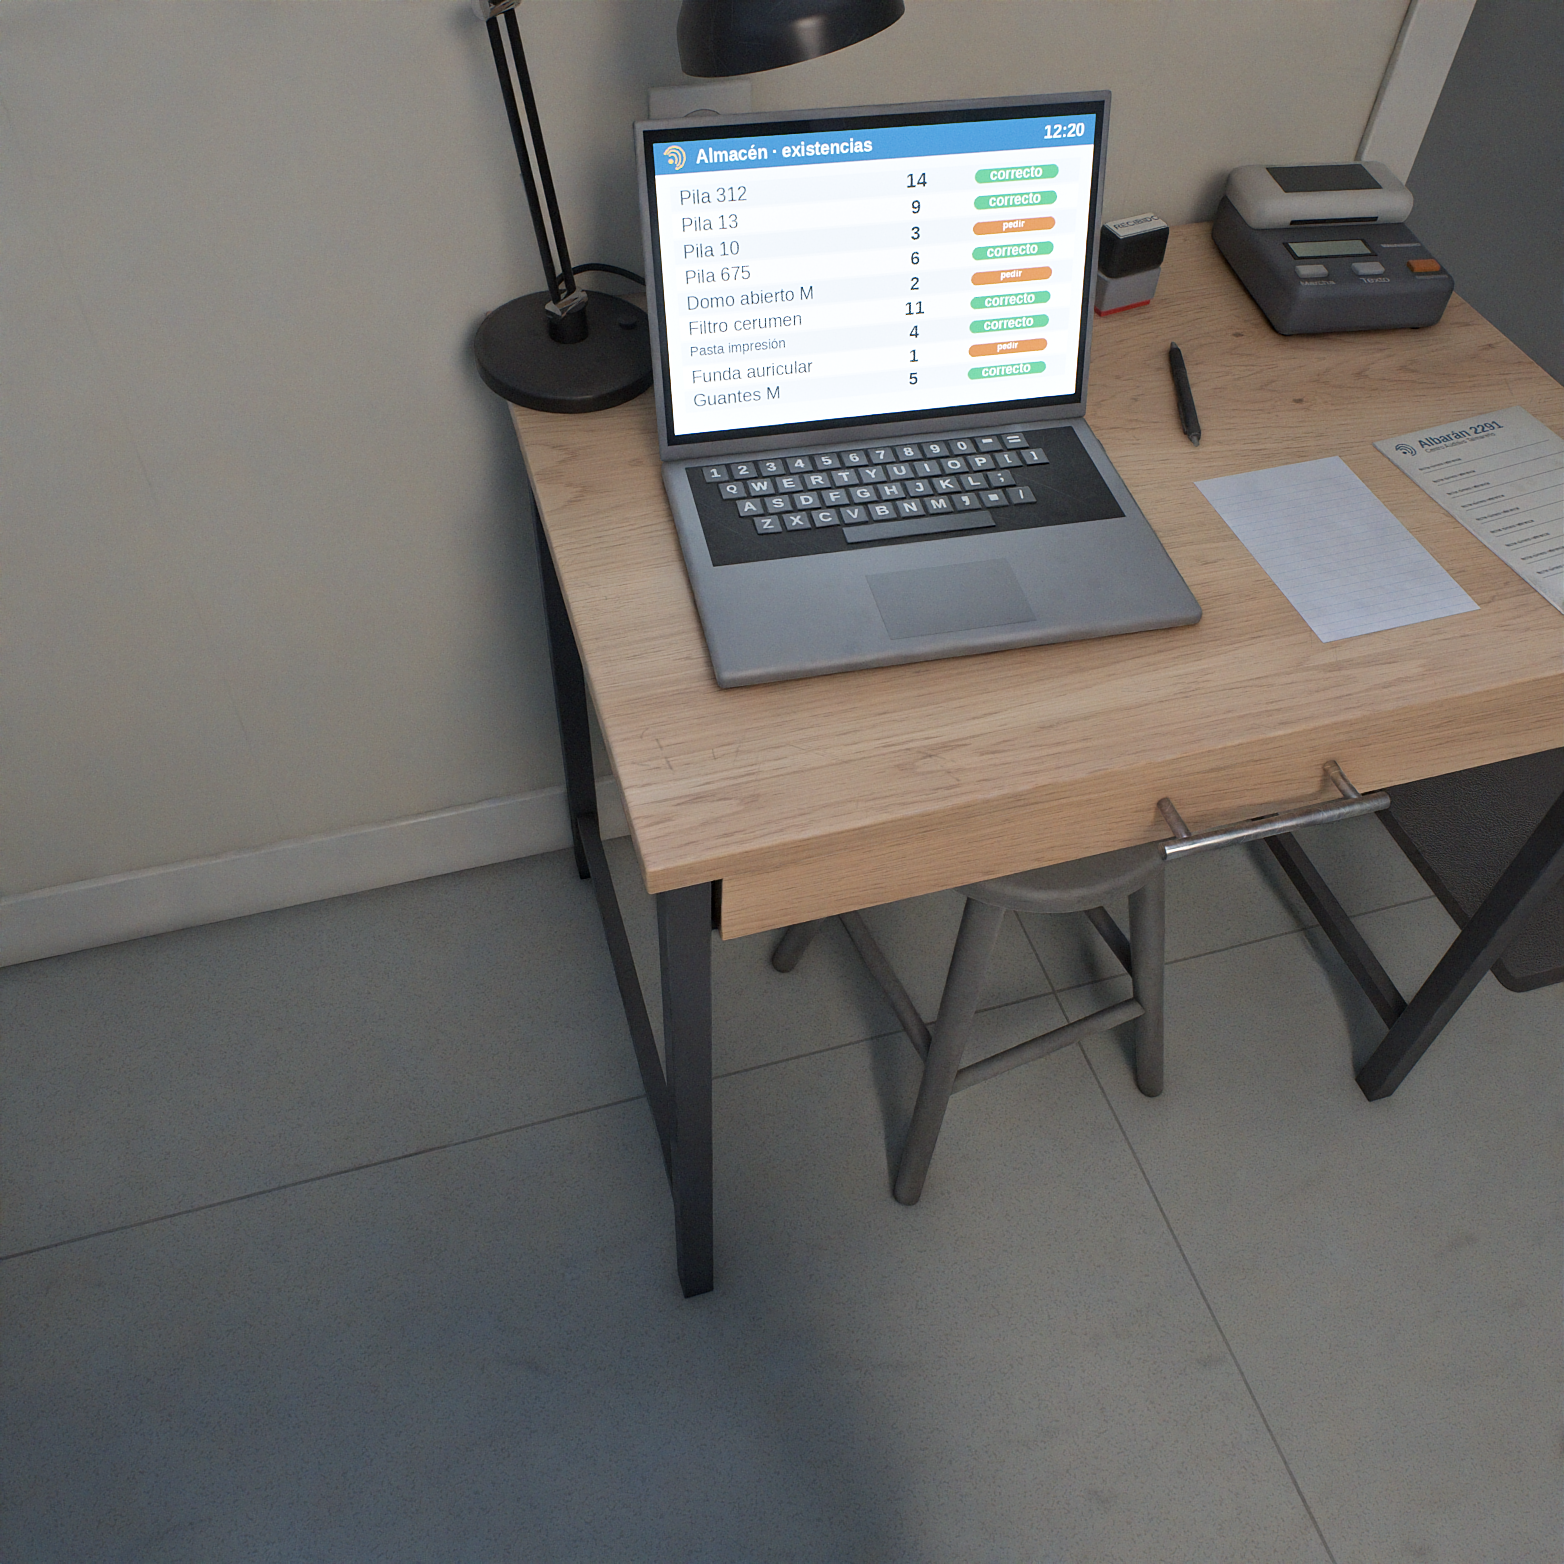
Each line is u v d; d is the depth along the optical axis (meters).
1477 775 1.832
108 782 1.423
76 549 1.214
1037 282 0.986
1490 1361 1.337
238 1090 1.477
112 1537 1.196
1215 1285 1.376
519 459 1.279
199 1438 1.250
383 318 1.139
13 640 1.264
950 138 0.923
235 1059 1.500
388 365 1.171
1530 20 1.378
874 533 0.945
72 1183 1.403
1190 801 0.927
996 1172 1.446
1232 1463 1.268
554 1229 1.389
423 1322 1.325
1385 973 1.478
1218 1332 1.345
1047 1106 1.498
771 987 1.585
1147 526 0.963
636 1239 1.385
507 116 1.049
